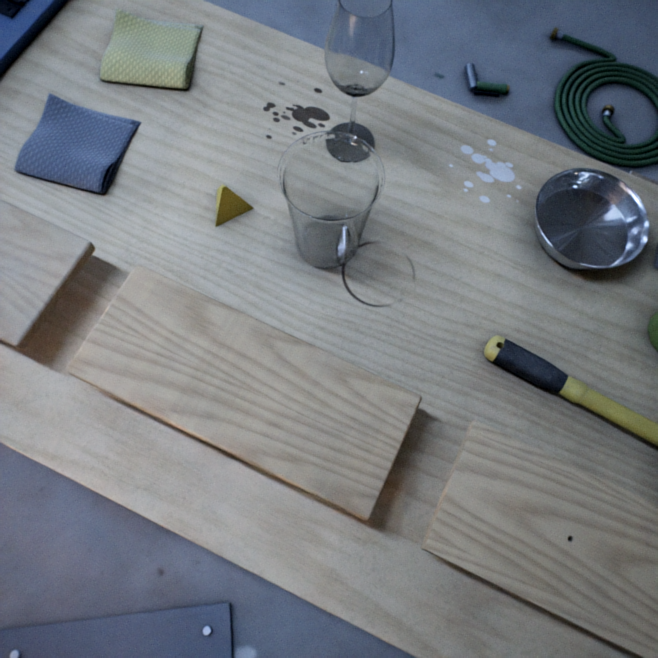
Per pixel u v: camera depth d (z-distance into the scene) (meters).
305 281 0.728
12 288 0.631
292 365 0.618
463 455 0.594
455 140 0.816
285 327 0.706
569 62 1.855
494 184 0.794
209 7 0.877
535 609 0.611
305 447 0.589
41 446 0.642
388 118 0.823
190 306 0.635
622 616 0.549
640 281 0.753
